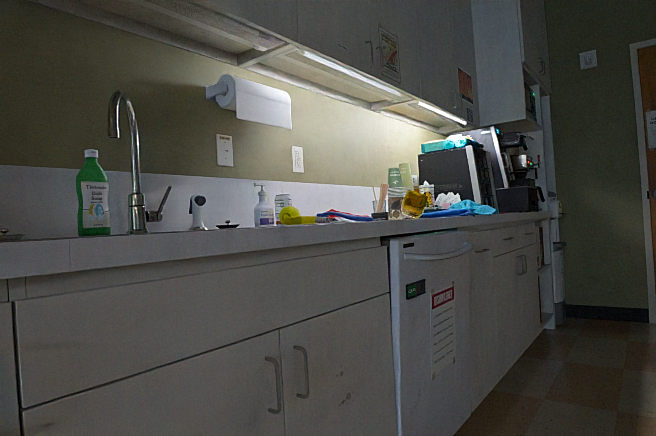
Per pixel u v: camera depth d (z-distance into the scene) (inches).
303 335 35.88
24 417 19.67
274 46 57.44
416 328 50.81
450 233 59.70
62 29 44.33
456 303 61.23
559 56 138.67
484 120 116.40
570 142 137.43
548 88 135.74
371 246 46.63
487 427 69.97
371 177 92.67
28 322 20.10
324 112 80.50
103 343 22.87
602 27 130.78
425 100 88.61
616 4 128.21
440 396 56.49
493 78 114.61
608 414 70.99
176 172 54.62
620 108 128.57
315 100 78.52
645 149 124.56
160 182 51.88
